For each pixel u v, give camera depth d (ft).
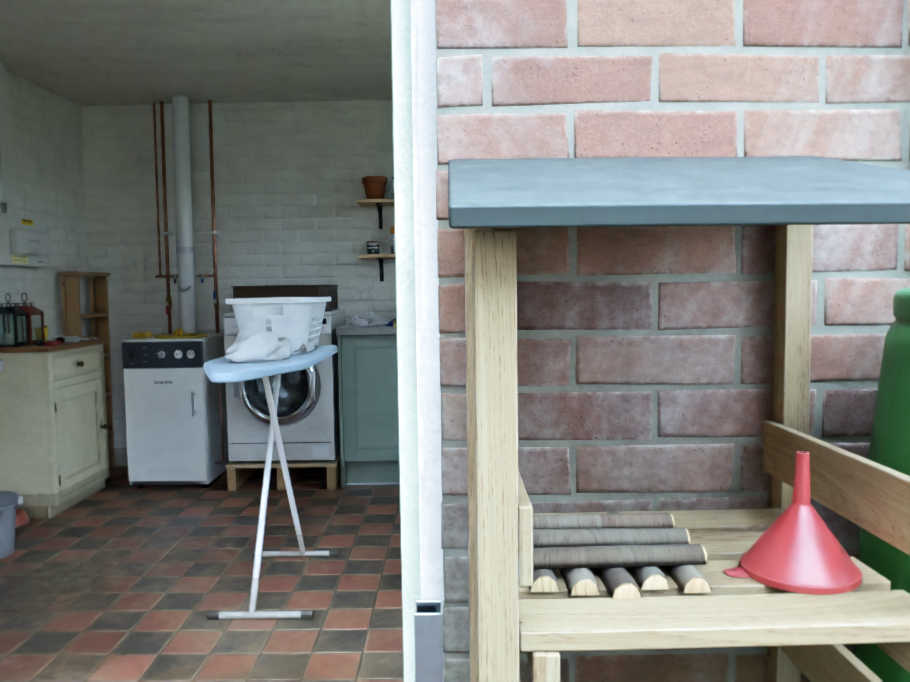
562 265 3.245
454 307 3.252
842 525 3.339
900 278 3.264
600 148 3.203
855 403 3.294
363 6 10.058
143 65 12.469
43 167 13.606
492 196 1.911
